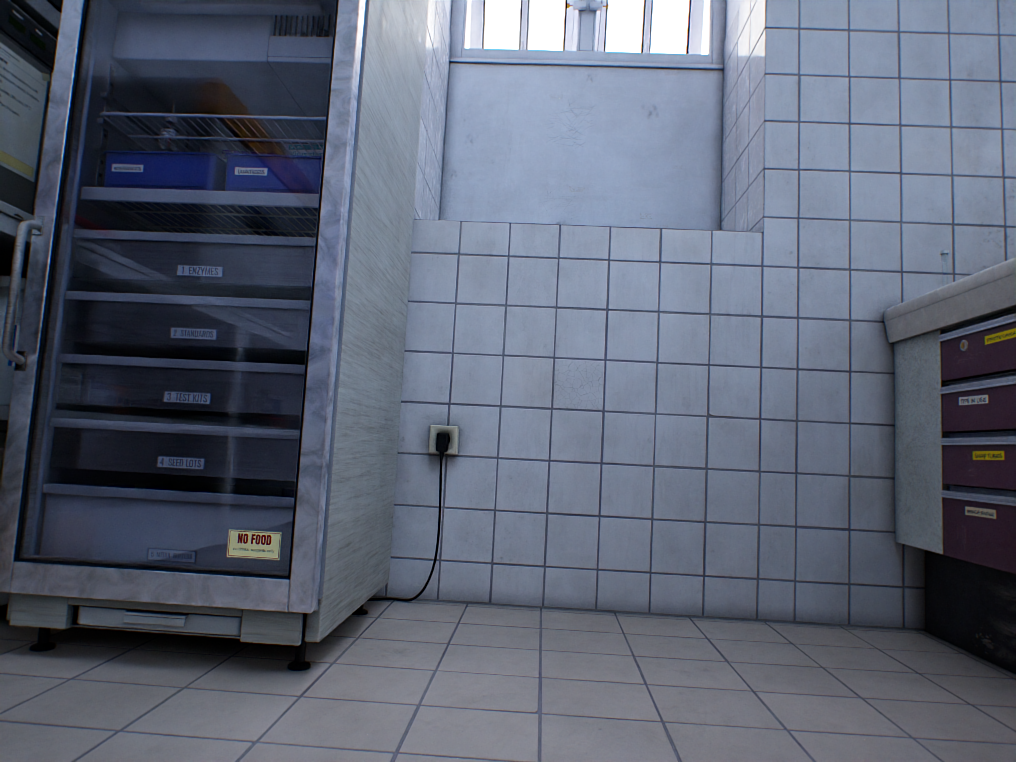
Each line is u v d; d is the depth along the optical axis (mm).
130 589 1272
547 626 1754
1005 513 1461
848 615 1918
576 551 1967
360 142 1423
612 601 1948
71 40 1394
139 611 1307
